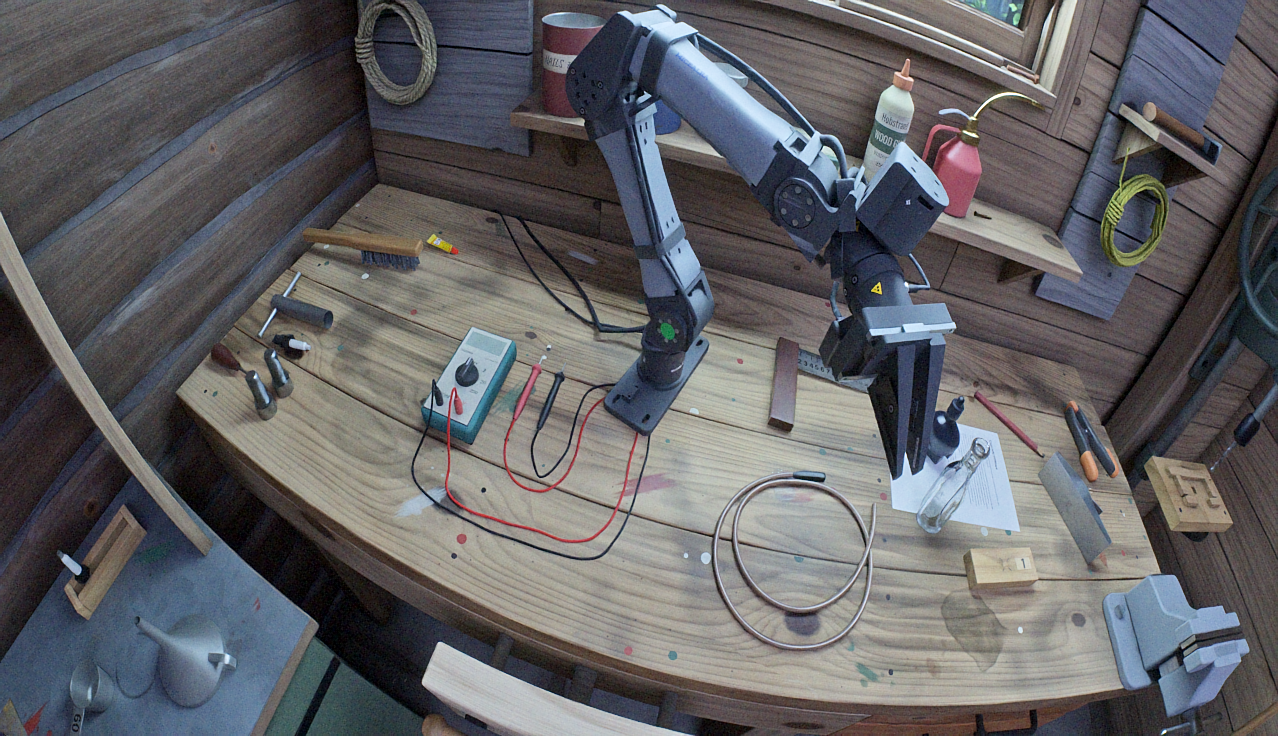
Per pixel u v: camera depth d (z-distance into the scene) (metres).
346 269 0.780
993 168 0.655
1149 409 0.640
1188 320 0.564
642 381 0.656
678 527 0.518
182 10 0.455
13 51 0.225
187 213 0.542
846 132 0.714
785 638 0.418
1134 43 0.450
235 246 0.651
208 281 0.599
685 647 0.412
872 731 0.487
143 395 0.481
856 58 0.655
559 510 0.519
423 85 0.794
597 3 0.723
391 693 0.919
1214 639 0.205
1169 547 0.753
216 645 0.325
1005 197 0.669
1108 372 0.738
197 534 0.391
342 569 0.859
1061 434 0.611
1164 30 0.412
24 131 0.263
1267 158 0.370
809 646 0.404
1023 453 0.587
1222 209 0.481
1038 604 0.403
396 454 0.539
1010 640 0.378
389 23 0.803
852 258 0.412
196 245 0.572
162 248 0.503
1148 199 0.538
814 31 0.653
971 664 0.368
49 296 0.317
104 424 0.274
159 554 0.378
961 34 0.626
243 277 0.686
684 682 0.399
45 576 0.276
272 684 0.329
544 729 0.341
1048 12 0.542
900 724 0.461
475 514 0.498
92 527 0.368
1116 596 0.369
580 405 0.630
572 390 0.651
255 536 0.739
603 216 0.917
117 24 0.358
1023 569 0.428
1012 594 0.422
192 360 0.579
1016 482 0.548
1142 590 0.336
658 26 0.463
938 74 0.620
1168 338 0.617
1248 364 0.562
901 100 0.583
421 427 0.574
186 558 0.390
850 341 0.372
